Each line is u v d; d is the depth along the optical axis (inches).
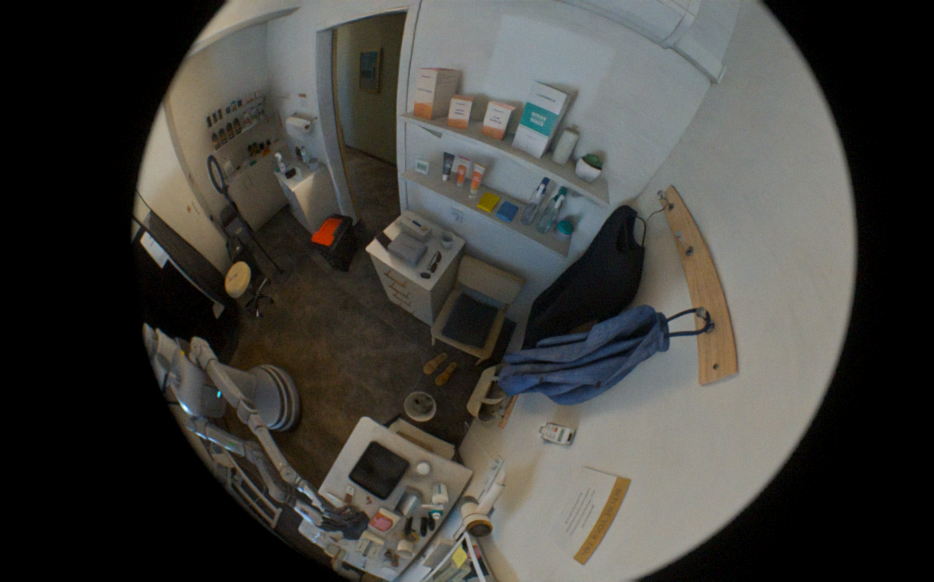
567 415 17.41
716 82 9.29
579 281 31.38
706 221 11.77
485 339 50.63
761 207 5.65
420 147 38.31
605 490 6.00
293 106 42.32
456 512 15.12
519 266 51.01
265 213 63.73
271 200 65.16
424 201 49.09
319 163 56.91
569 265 43.90
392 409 46.35
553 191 33.99
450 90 25.58
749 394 2.66
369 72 74.02
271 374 29.75
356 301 64.55
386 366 54.60
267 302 48.48
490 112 24.23
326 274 66.23
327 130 46.89
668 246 16.53
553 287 44.05
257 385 23.90
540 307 46.86
